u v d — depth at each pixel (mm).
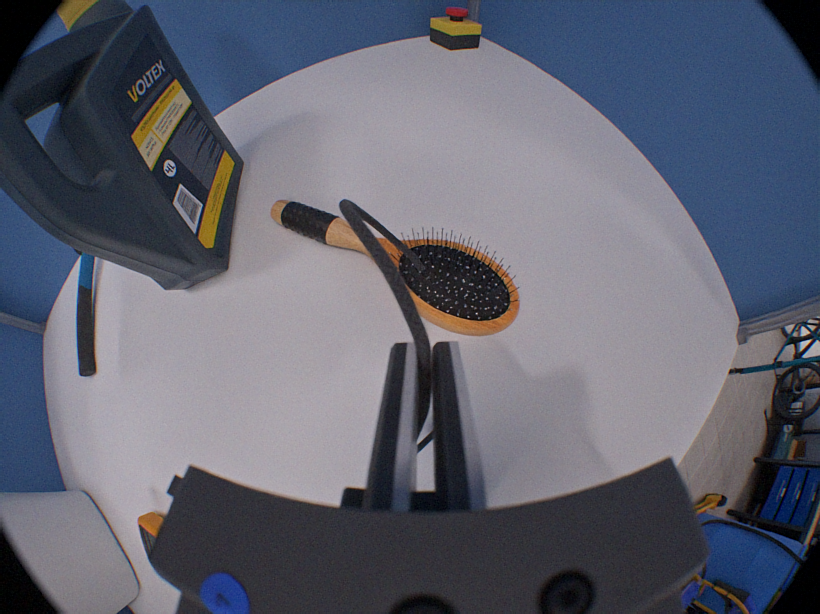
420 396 91
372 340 187
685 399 164
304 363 183
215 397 175
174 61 83
